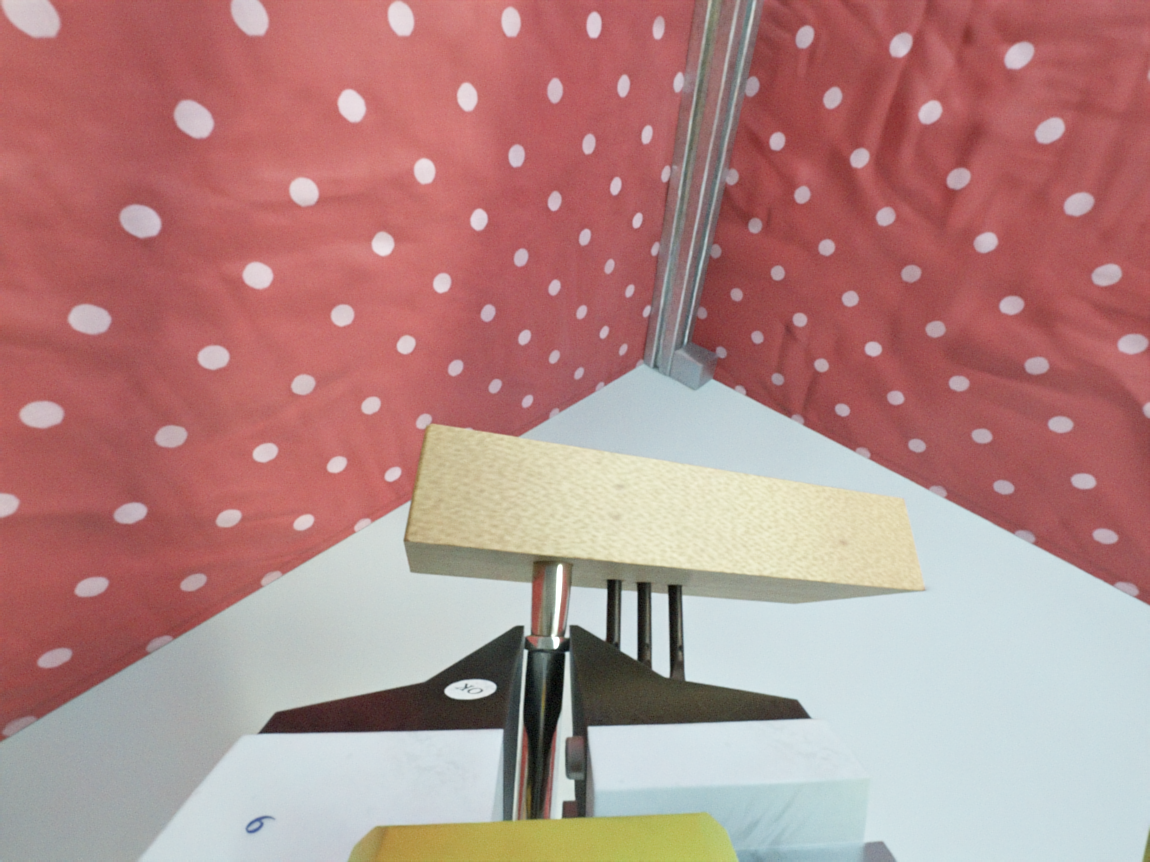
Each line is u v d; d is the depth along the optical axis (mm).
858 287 423
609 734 70
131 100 191
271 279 260
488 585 364
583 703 80
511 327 408
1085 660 338
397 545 387
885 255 397
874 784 277
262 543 336
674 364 568
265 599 347
